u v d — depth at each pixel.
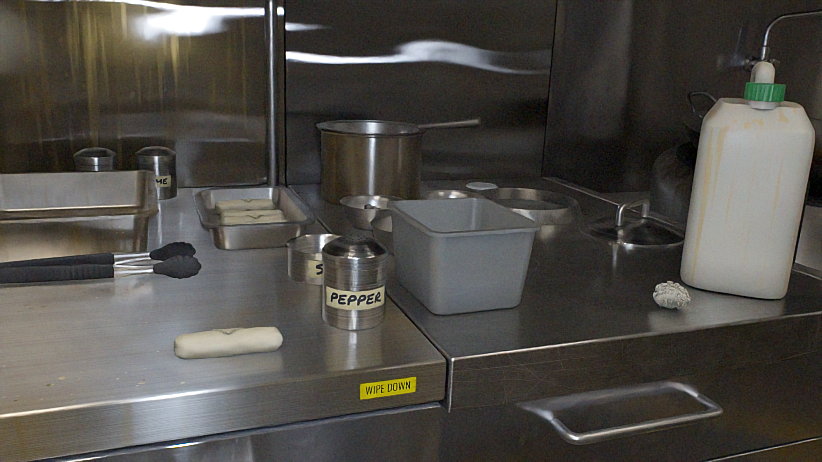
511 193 1.387
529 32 1.543
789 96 1.846
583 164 1.680
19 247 0.878
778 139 0.828
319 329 0.733
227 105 1.362
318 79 1.410
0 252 0.873
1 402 0.566
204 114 1.352
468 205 0.912
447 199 0.901
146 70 1.296
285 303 0.801
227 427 0.616
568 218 1.221
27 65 1.228
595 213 1.301
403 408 0.682
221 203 1.163
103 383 0.603
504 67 1.543
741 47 1.752
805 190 0.851
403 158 1.259
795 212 0.847
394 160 1.249
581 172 1.684
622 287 0.901
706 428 0.858
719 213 0.871
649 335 0.759
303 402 0.635
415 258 0.805
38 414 0.557
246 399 0.615
